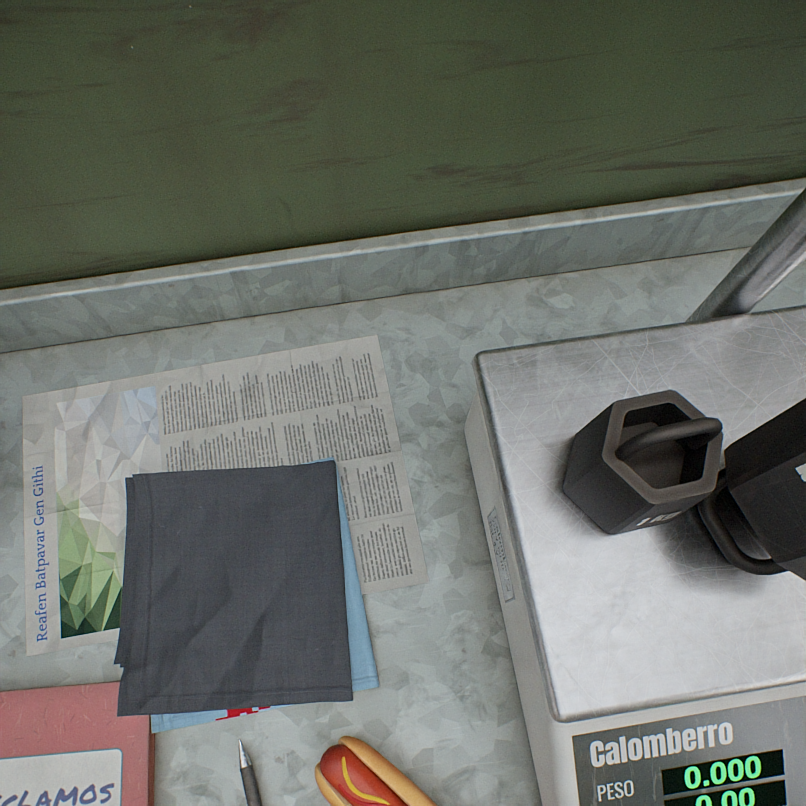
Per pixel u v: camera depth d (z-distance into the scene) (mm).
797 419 253
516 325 467
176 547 410
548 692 283
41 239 381
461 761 379
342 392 452
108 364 461
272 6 270
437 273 454
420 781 375
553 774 314
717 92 355
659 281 478
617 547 297
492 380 324
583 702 277
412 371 457
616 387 322
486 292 476
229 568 406
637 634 285
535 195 414
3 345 454
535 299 474
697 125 377
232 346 464
